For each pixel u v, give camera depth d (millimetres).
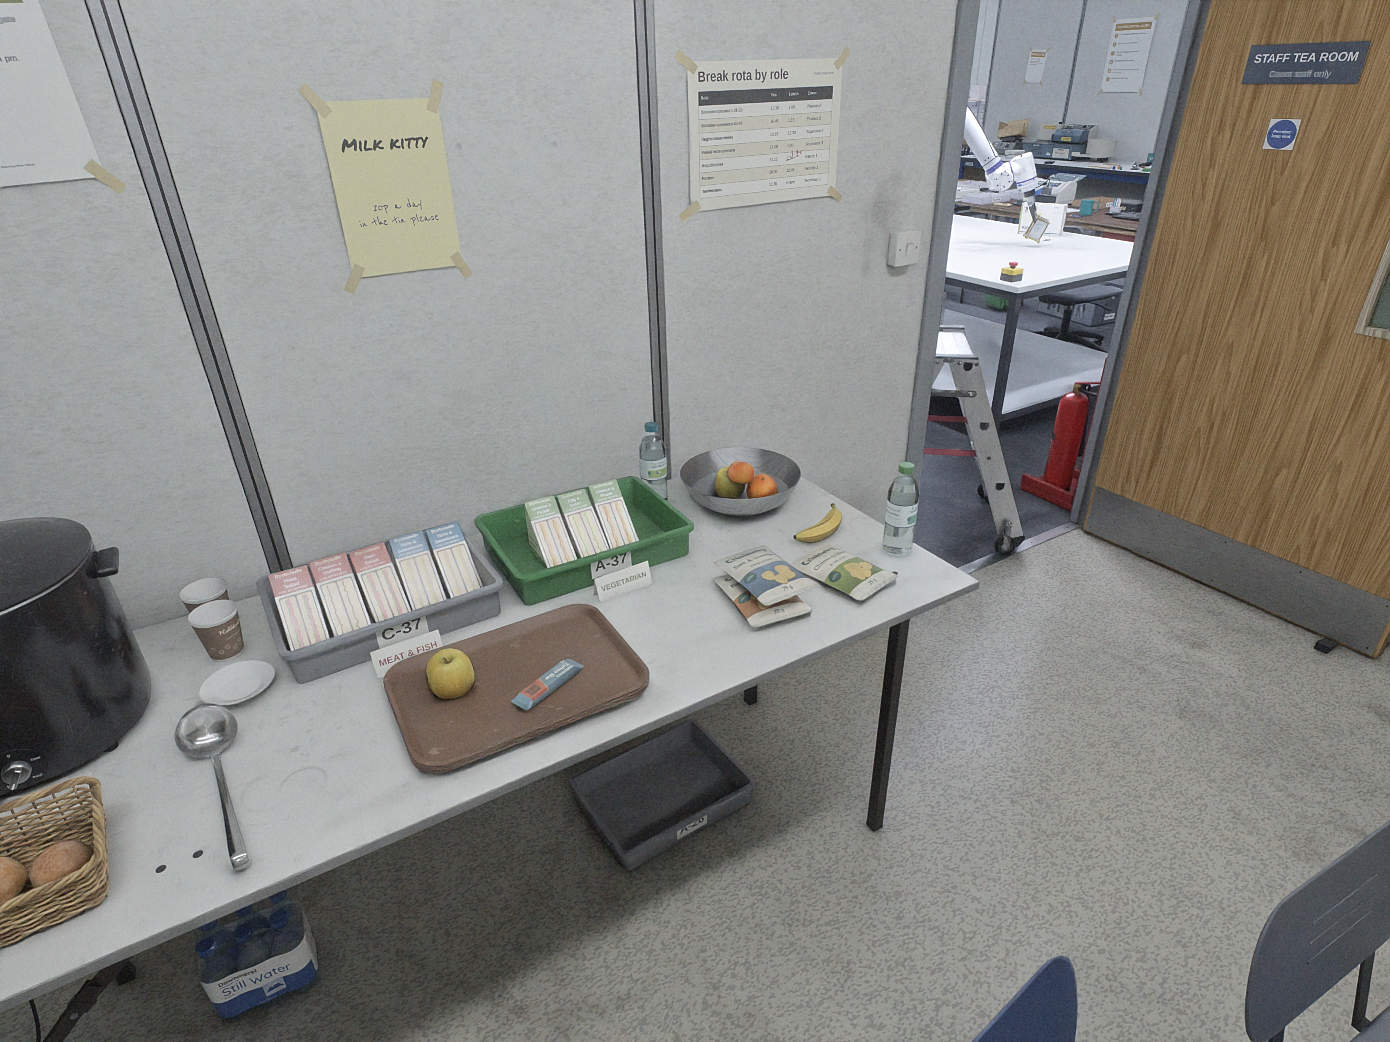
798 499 1980
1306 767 2189
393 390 1662
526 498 1926
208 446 1527
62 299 1326
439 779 1216
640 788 2172
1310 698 2423
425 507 1803
